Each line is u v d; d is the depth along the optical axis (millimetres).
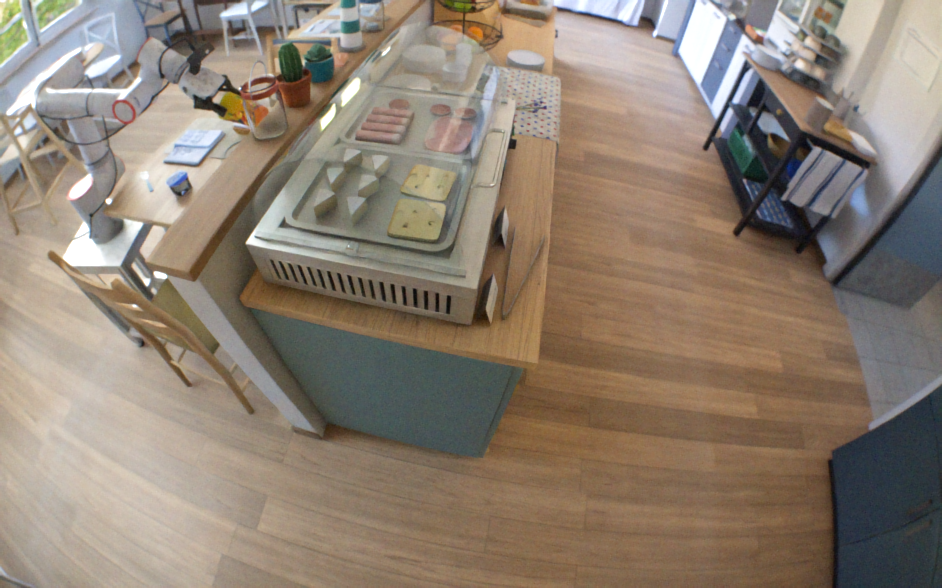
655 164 2694
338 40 1638
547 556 1262
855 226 1943
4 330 1497
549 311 1891
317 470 1389
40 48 2085
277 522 1256
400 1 1500
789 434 1550
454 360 785
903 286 1947
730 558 1232
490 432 1117
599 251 2141
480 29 1641
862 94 1824
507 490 1403
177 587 1037
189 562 1106
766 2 2538
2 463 1071
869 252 1853
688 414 1611
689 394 1669
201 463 1339
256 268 818
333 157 856
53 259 793
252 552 1176
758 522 1313
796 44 1995
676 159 2768
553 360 1740
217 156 1288
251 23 3177
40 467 1147
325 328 789
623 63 3789
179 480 1284
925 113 1255
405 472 1419
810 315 1987
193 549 1139
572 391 1658
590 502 1385
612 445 1523
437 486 1397
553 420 1578
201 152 1283
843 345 1869
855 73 1748
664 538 1298
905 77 1374
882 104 1638
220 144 1332
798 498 1361
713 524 1322
